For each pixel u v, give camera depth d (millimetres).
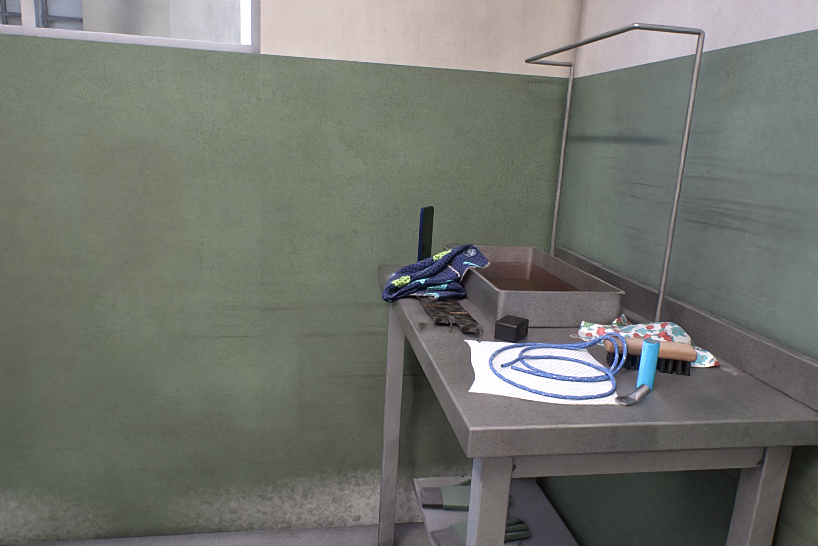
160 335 1559
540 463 765
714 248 1029
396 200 1579
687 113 1020
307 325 1618
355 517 1778
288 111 1483
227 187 1501
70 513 1630
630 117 1301
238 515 1714
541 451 720
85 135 1420
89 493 1626
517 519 1503
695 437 753
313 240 1567
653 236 1209
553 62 1458
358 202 1563
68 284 1492
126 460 1622
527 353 956
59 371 1537
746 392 849
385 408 1599
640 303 1215
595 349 996
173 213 1494
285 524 1745
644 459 790
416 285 1244
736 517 870
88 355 1540
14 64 1362
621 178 1334
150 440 1620
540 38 1543
